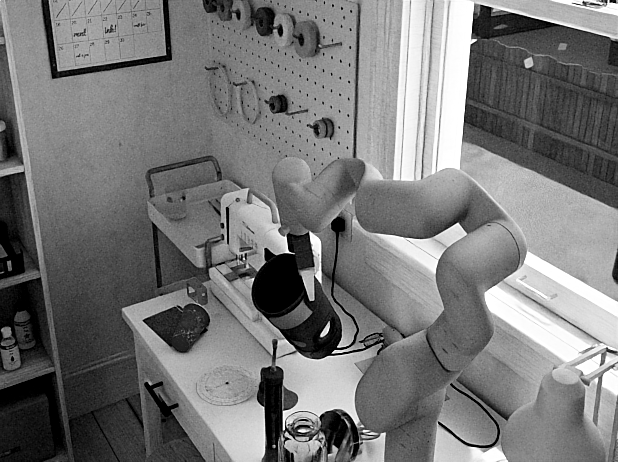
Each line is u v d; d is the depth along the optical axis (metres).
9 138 2.337
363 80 2.003
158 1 2.594
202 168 2.920
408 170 1.958
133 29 2.579
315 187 1.401
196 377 1.891
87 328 2.881
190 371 1.912
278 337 1.946
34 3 2.385
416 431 1.385
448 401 1.819
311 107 2.209
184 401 1.847
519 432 1.083
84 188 2.684
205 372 1.903
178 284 2.794
